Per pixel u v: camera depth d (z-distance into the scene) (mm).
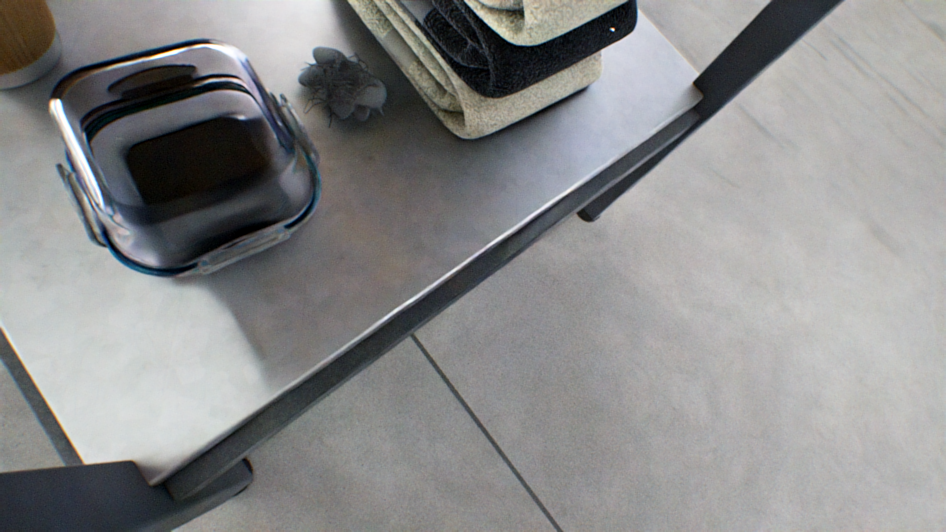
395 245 360
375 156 382
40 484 186
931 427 800
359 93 380
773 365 765
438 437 603
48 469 197
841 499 712
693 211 836
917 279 914
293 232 345
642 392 693
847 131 1019
